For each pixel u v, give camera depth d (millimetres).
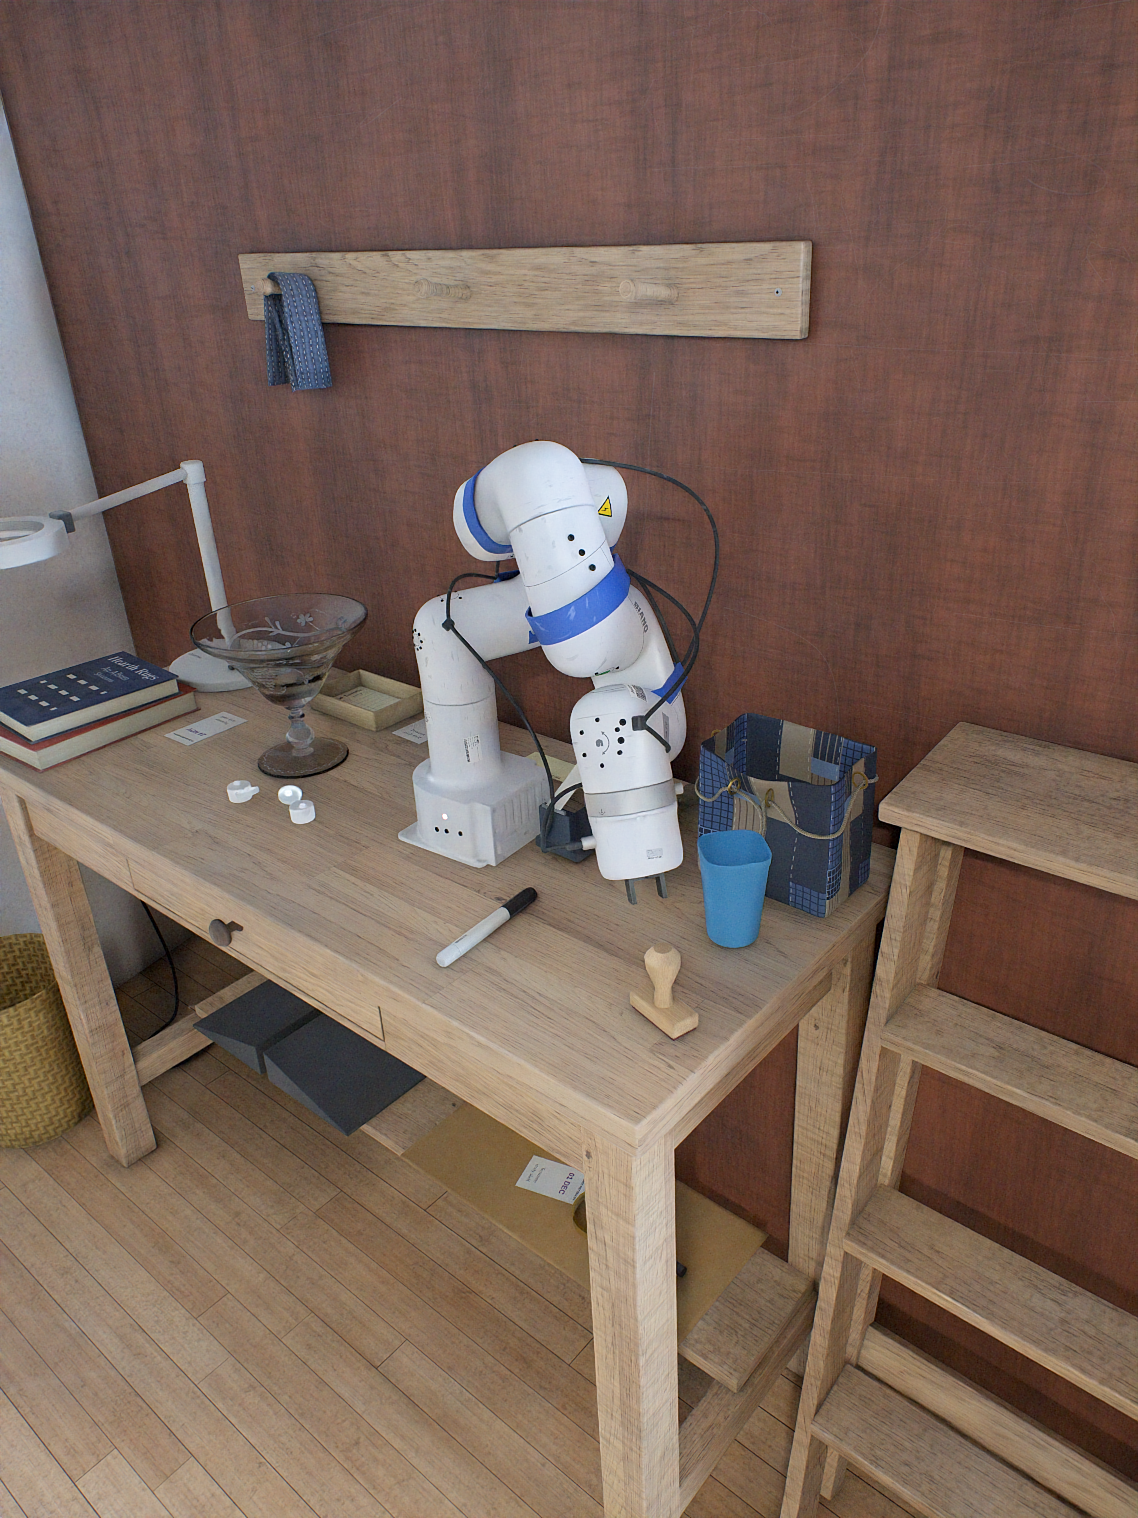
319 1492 1431
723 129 1073
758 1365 1360
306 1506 1417
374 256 1408
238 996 2020
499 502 947
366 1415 1517
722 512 1230
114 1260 1764
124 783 1462
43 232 1924
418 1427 1499
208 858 1278
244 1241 1783
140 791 1439
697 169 1105
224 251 1627
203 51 1503
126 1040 1866
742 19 1025
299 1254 1755
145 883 1447
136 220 1738
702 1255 1479
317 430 1638
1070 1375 1033
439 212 1338
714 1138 1634
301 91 1413
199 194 1617
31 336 1970
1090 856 924
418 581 1613
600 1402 1134
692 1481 1260
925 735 1166
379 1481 1439
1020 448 1001
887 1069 1142
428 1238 1769
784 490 1170
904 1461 1193
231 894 1207
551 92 1181
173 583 2075
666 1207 1015
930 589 1104
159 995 2362
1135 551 970
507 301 1295
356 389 1549
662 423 1239
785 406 1135
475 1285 1688
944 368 1018
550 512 922
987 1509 1147
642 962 1064
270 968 1296
